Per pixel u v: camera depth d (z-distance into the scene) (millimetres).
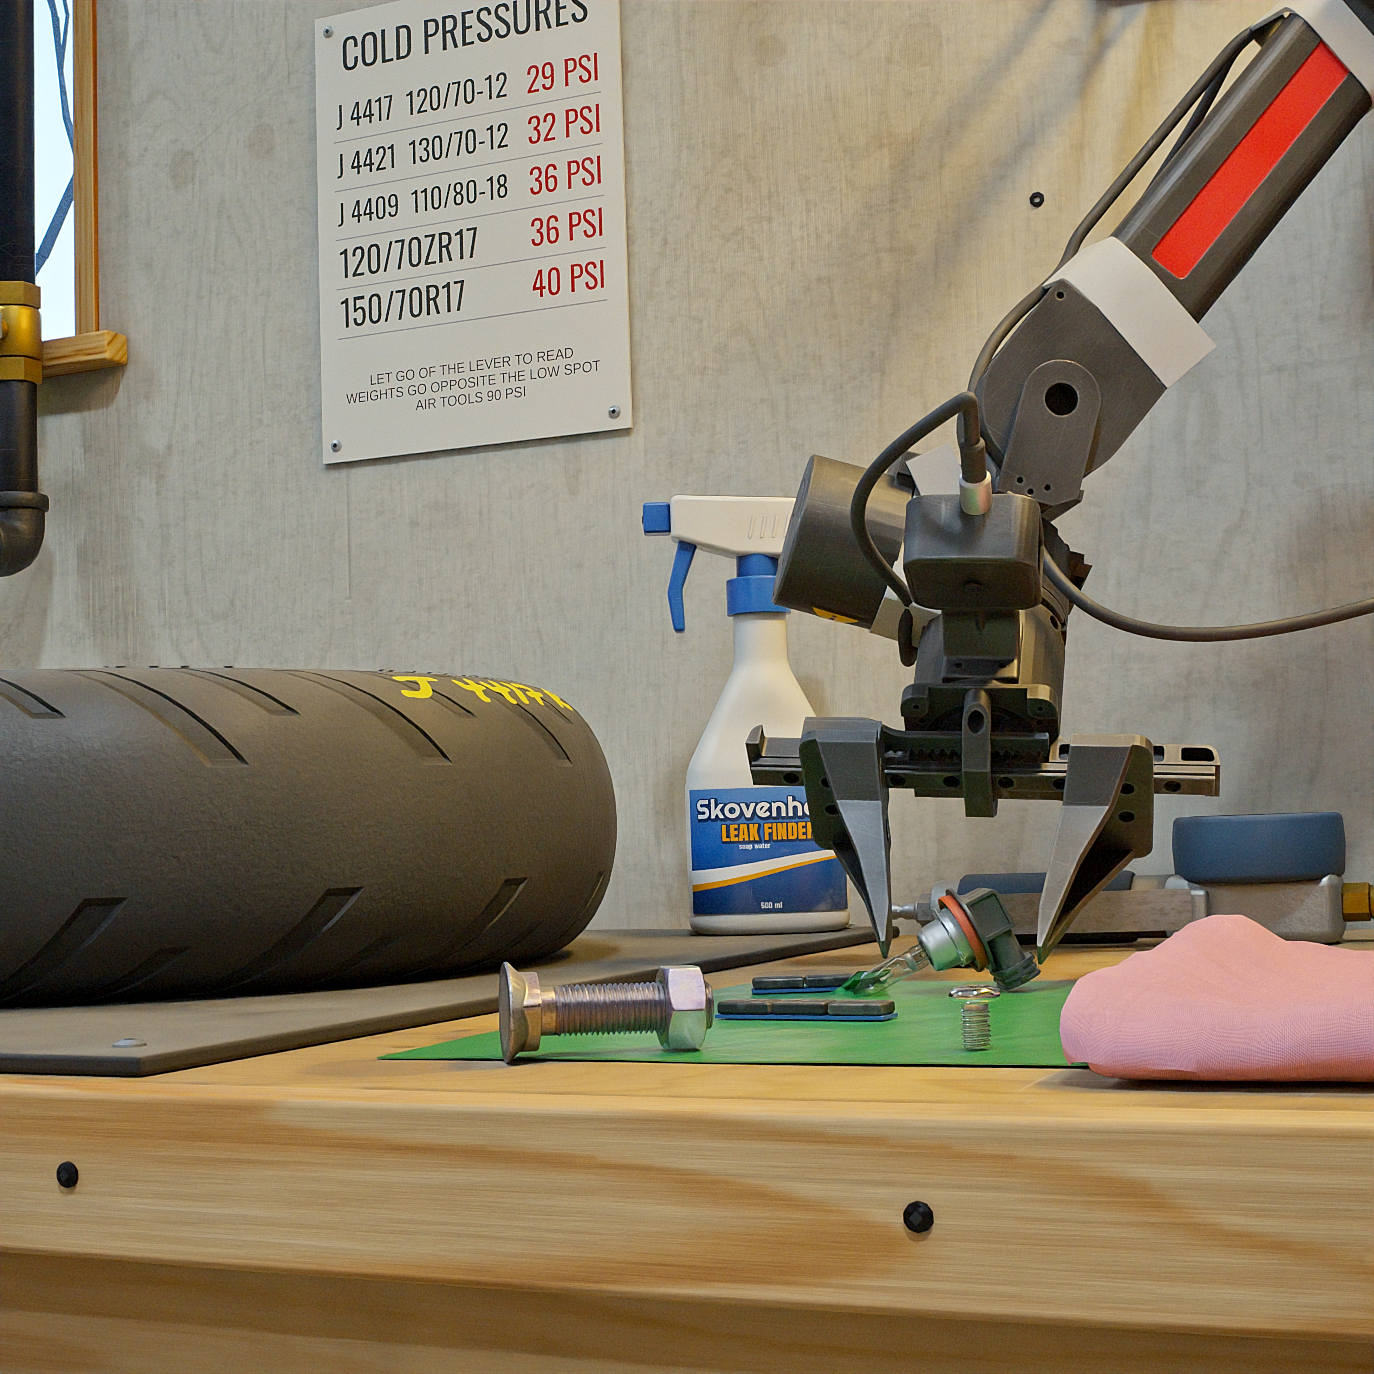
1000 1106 469
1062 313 850
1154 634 815
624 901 1238
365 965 805
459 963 845
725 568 1220
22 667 1429
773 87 1220
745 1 1229
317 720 787
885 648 1179
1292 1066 470
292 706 785
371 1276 519
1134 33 1134
